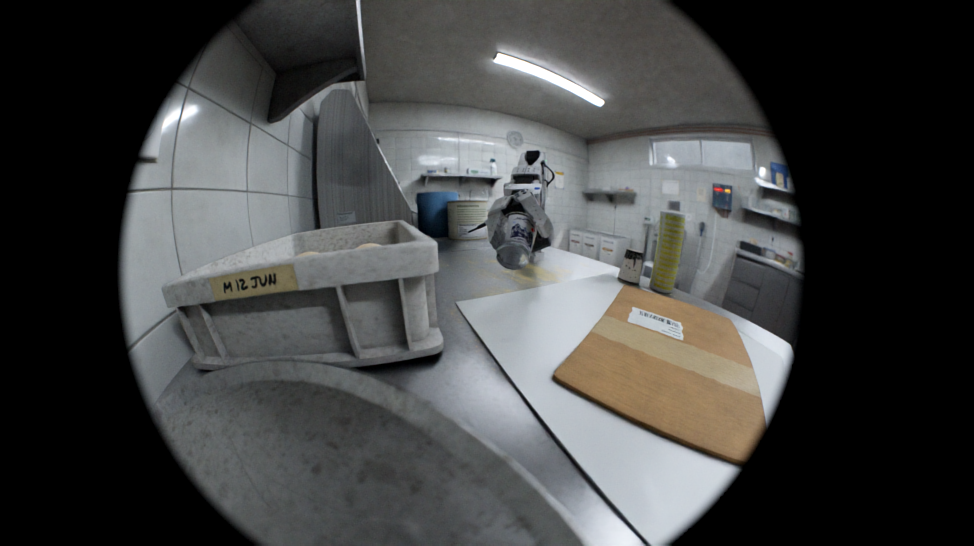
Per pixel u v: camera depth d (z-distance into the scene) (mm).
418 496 51
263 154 282
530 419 106
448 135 2455
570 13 534
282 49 150
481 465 65
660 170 1969
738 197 868
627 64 851
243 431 52
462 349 182
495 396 128
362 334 150
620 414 89
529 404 117
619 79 1125
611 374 122
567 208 3436
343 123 555
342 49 234
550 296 278
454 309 258
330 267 120
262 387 89
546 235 203
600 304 243
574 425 93
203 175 123
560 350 166
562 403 112
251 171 252
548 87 1686
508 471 58
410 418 91
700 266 1619
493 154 2730
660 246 257
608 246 2737
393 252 132
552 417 102
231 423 51
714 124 829
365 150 618
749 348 70
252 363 97
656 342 142
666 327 159
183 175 82
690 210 1658
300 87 260
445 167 2441
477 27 862
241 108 159
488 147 2675
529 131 2780
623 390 105
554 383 130
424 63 1345
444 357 171
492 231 251
